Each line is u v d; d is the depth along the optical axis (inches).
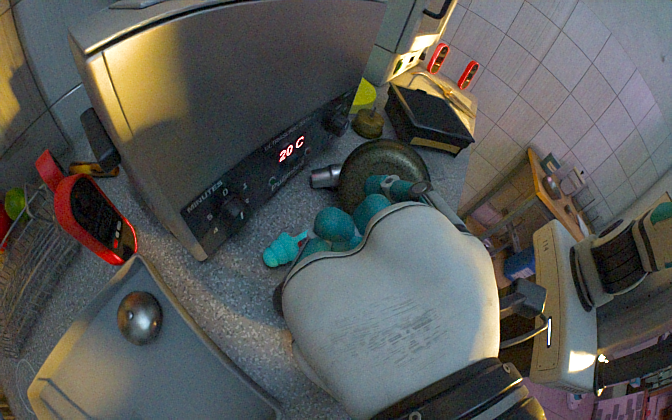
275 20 3.84
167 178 4.22
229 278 8.27
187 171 4.69
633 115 11.13
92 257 6.78
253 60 4.26
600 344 7.09
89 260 6.66
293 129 7.94
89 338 5.05
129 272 6.72
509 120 32.42
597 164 22.27
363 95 15.46
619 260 6.08
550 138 28.13
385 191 6.85
